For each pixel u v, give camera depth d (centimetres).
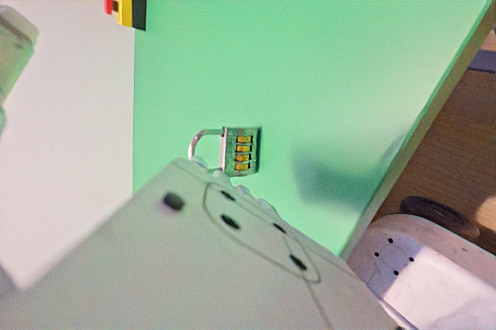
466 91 62.3
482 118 60.3
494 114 58.6
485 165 60.7
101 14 57.3
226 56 27.8
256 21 23.0
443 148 67.4
